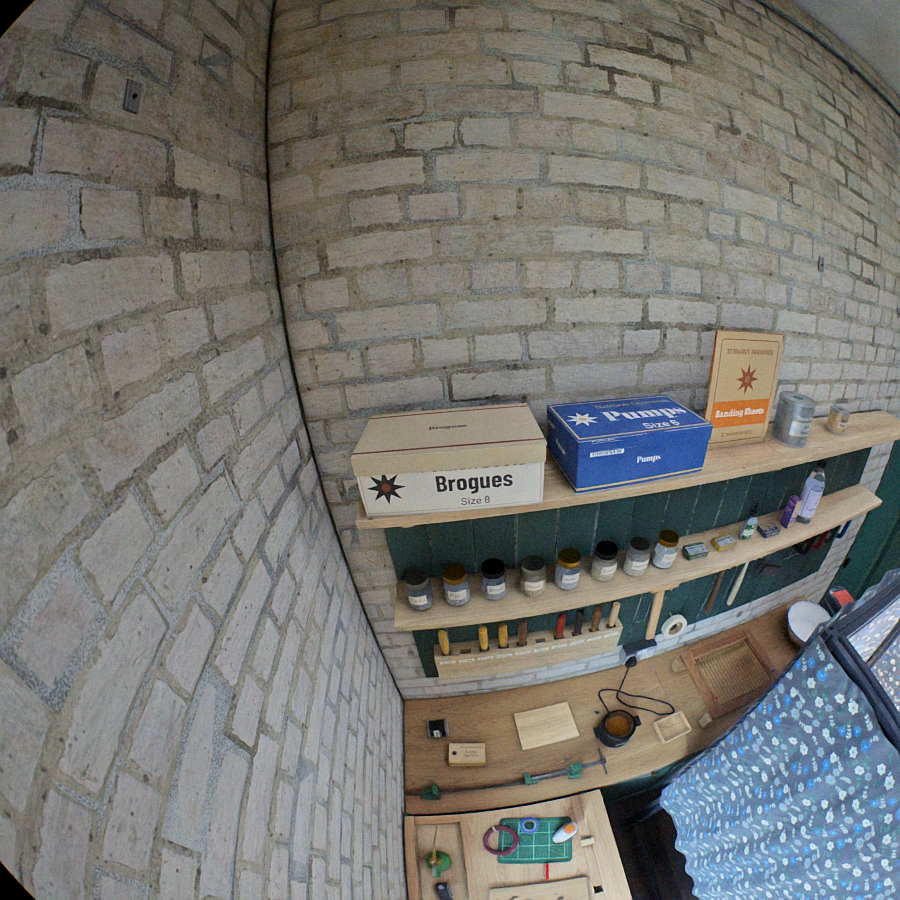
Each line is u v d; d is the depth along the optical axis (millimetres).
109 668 180
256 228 536
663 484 706
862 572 1884
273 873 235
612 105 549
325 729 594
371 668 1027
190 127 282
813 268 736
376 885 476
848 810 206
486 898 599
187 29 170
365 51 452
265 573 528
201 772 237
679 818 773
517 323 753
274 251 636
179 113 248
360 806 608
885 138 476
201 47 222
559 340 779
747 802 494
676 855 1005
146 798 145
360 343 738
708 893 429
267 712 420
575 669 1379
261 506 555
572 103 547
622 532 1018
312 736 527
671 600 1215
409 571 903
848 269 738
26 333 130
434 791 927
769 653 1269
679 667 1298
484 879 665
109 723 152
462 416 746
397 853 698
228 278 462
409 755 1115
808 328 818
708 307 771
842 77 394
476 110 548
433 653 1174
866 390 956
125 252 239
